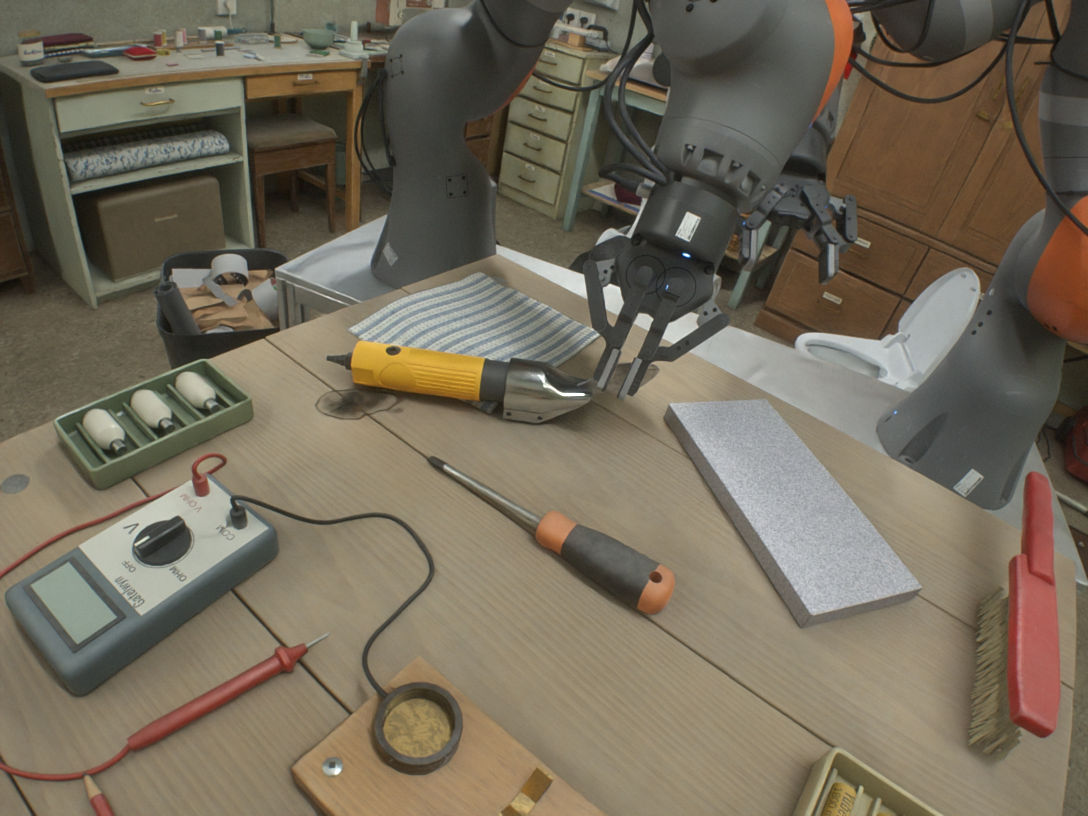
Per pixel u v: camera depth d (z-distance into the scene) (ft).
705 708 1.217
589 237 10.709
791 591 1.444
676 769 1.108
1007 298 2.714
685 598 1.428
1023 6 1.831
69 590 1.038
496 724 1.062
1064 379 8.261
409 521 1.455
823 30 1.355
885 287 7.836
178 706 1.021
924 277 7.490
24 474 1.324
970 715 1.292
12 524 1.218
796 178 2.060
